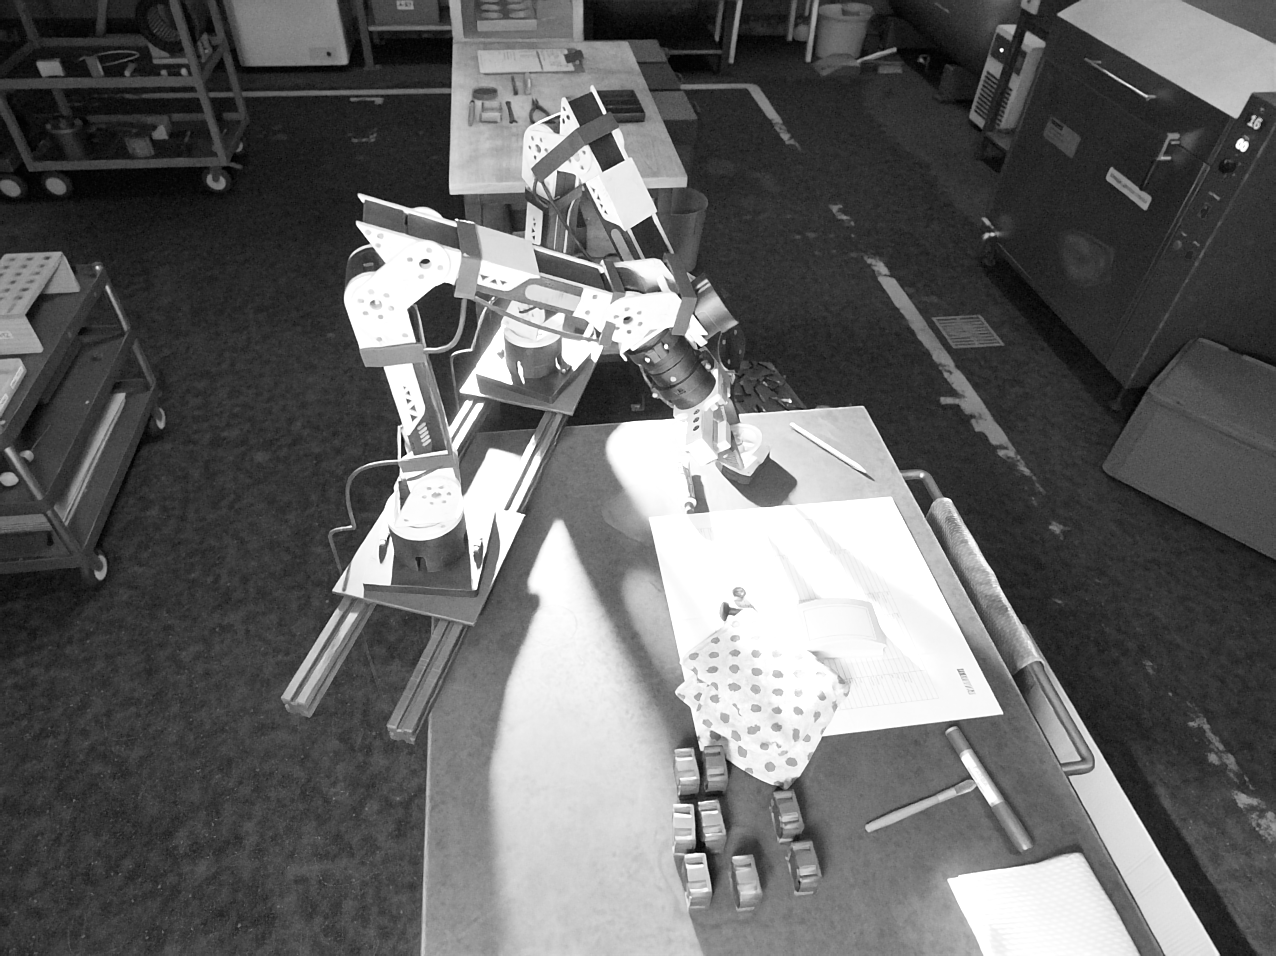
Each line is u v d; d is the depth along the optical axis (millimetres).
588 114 1008
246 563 2161
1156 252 2473
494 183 2041
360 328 791
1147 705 1947
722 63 4932
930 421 2679
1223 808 1771
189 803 1703
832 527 1169
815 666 955
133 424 2314
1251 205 2221
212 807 1699
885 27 5367
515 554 1117
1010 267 3420
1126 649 2060
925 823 870
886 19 5621
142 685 1895
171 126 3768
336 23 4614
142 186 3676
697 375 907
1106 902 804
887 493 1226
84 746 1784
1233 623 2130
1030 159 3027
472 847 836
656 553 1126
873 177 4007
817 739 918
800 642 1017
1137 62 2490
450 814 860
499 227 3005
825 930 792
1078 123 2763
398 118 4330
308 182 3761
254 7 4502
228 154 3554
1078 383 2856
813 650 1003
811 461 1271
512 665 992
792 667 957
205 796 1715
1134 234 2554
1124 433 2459
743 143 4249
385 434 2543
